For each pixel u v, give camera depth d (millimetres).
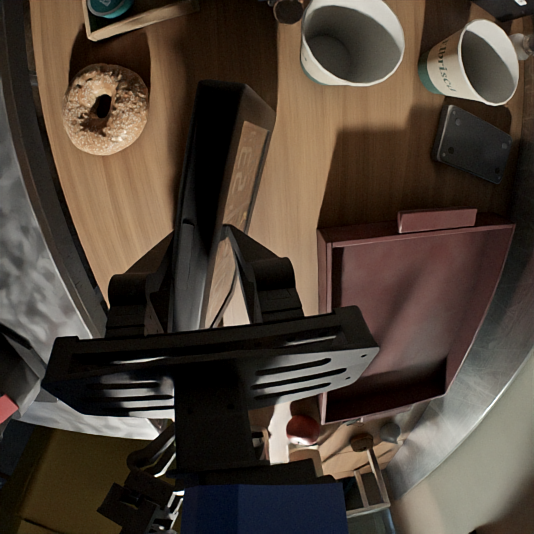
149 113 205
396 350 373
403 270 298
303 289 311
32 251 251
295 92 204
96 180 233
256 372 102
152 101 200
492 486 267
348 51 180
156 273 131
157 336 109
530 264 236
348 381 129
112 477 775
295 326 112
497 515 233
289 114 214
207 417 88
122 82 170
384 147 230
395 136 224
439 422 442
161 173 236
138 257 280
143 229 264
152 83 191
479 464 313
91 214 250
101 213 251
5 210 221
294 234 275
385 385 420
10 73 161
